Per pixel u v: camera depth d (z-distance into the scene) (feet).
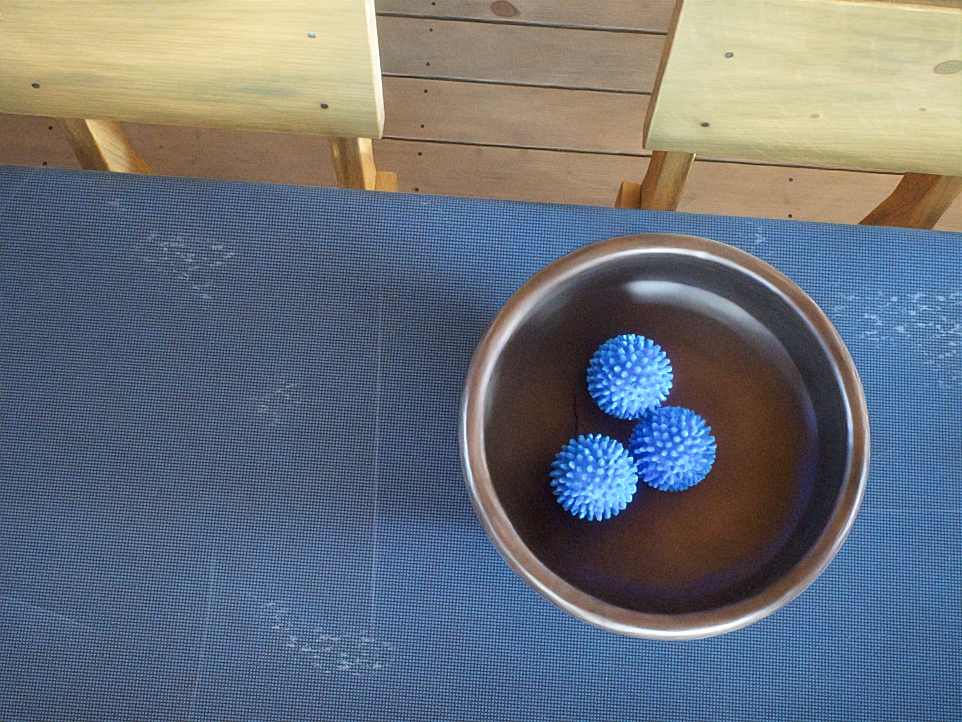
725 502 2.805
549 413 2.844
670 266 2.797
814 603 2.923
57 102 3.537
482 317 3.079
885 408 3.035
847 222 5.822
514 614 2.911
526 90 5.965
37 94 3.505
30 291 3.084
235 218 3.126
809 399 2.788
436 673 2.877
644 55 6.015
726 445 2.842
